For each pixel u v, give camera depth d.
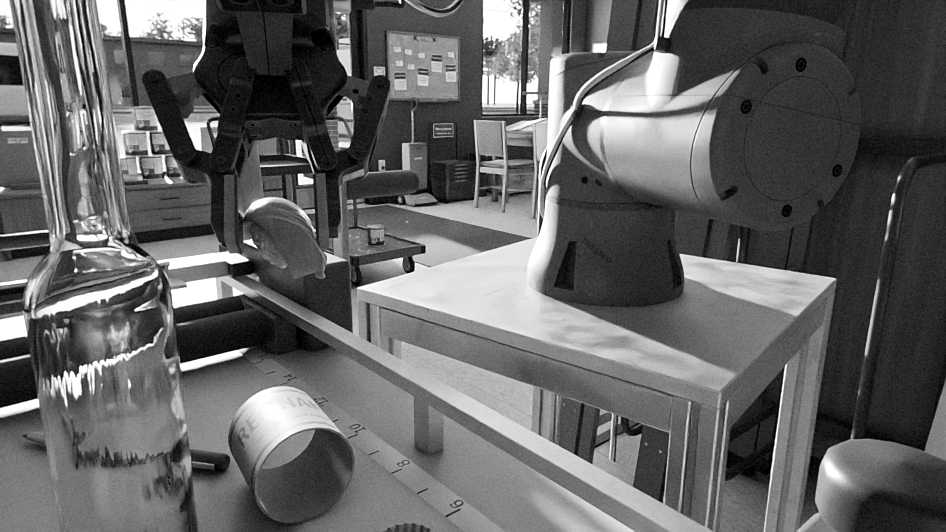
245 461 0.321
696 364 0.577
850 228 1.696
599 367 0.594
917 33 1.523
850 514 0.157
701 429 0.541
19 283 0.478
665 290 0.749
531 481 0.360
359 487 0.354
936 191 1.542
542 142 5.831
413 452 0.389
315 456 0.367
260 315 0.530
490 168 6.528
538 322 0.683
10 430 0.416
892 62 1.569
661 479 1.553
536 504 0.340
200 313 0.540
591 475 0.290
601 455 2.048
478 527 0.321
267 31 0.334
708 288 0.811
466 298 0.764
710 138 0.513
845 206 1.697
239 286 0.593
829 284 0.832
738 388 0.573
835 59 0.528
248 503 0.340
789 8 0.514
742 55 0.521
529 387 2.526
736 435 1.691
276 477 0.360
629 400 0.582
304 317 0.496
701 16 0.541
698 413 0.547
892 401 1.687
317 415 0.334
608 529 0.321
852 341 1.737
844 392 1.774
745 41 0.523
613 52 0.693
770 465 1.886
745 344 0.625
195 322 0.503
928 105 1.528
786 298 0.772
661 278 0.745
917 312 1.611
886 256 1.166
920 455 0.166
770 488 0.934
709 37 0.537
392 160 6.935
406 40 6.744
